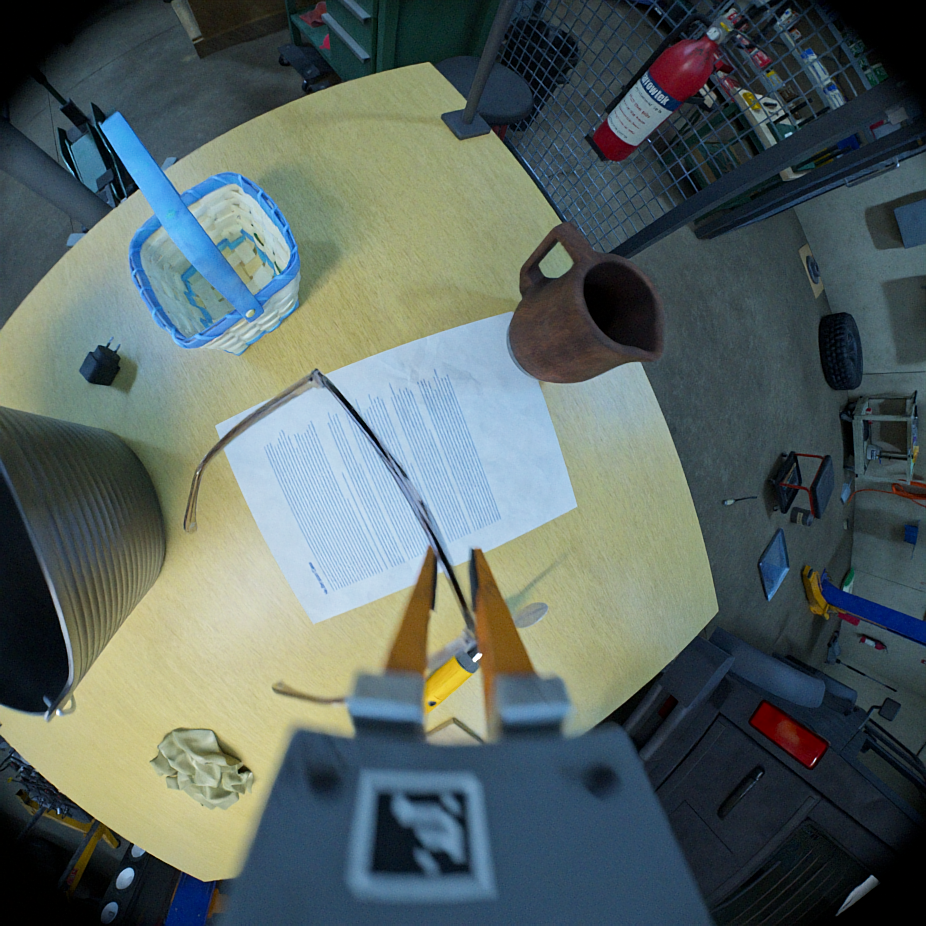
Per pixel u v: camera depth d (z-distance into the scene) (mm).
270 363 353
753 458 1817
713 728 829
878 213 1147
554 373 351
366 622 418
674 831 661
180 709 356
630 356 267
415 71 326
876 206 1128
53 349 255
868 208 1202
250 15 619
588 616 506
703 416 1636
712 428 1666
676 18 1139
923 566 1807
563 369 336
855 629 3019
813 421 2067
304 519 384
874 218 1204
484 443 428
